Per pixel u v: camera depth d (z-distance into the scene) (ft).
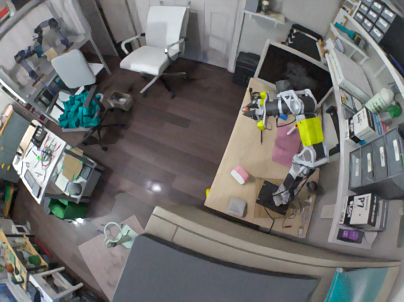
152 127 5.611
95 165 4.436
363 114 0.941
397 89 0.672
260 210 2.244
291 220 2.185
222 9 3.976
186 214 0.722
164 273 0.409
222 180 2.477
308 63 1.989
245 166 2.546
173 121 5.672
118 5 4.530
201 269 0.414
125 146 5.376
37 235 4.021
